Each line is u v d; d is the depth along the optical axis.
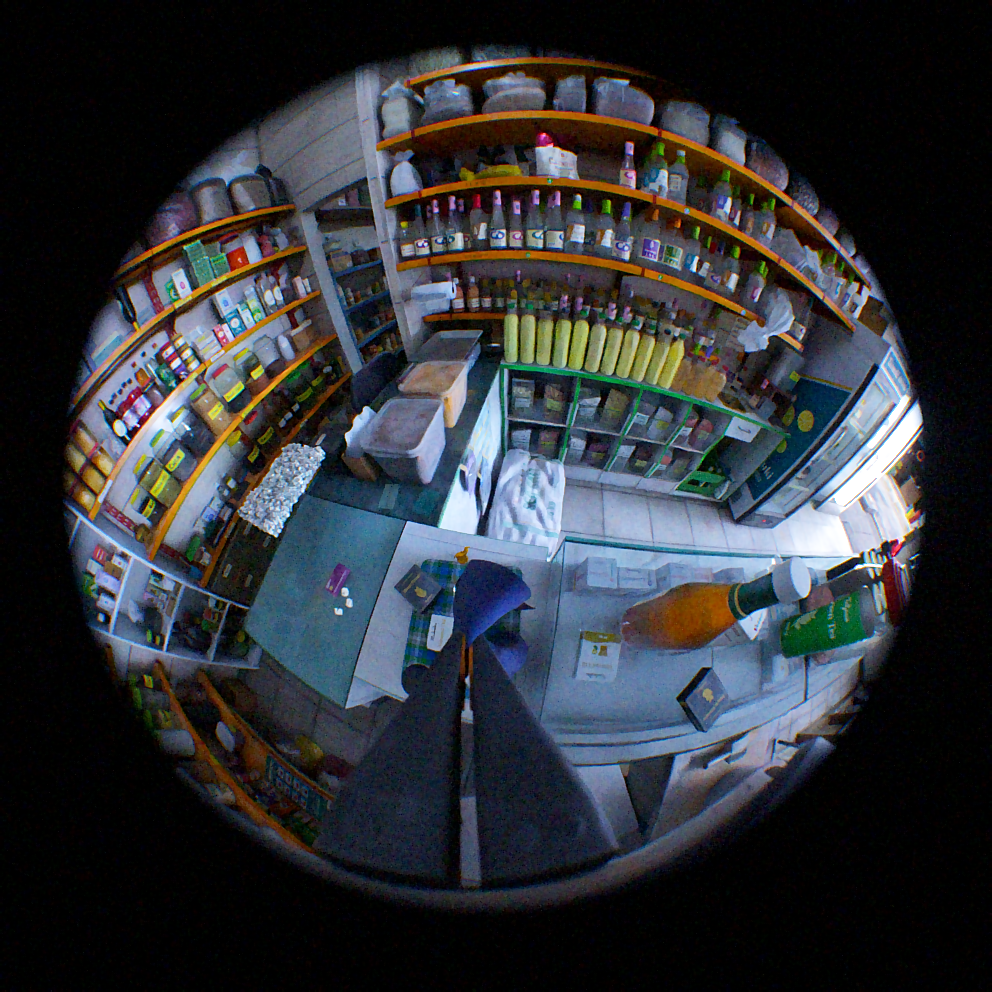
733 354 0.968
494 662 0.063
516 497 1.224
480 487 1.014
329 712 0.844
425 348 1.011
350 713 0.867
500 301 1.048
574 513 1.644
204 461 0.701
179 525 0.648
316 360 1.630
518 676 0.400
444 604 0.496
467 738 0.837
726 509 1.545
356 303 1.694
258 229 0.528
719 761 0.160
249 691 0.760
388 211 0.585
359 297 1.691
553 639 0.329
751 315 0.537
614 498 1.698
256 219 0.455
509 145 0.444
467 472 0.785
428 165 0.548
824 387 0.516
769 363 0.863
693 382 1.001
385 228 0.637
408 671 0.326
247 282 0.738
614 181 0.501
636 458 1.502
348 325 1.635
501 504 1.217
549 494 1.260
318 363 1.535
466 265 1.048
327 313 1.347
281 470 0.515
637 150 0.290
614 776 0.261
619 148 0.319
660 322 0.905
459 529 0.886
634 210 0.547
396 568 0.552
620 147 0.309
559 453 1.577
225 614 0.770
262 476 1.122
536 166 0.410
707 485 1.509
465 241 0.763
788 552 1.176
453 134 0.327
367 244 1.616
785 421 0.911
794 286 0.362
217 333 0.600
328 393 1.595
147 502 0.392
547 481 1.327
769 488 1.078
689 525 1.504
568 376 1.438
